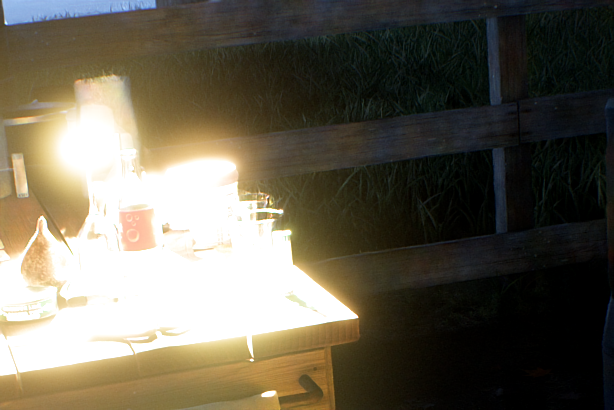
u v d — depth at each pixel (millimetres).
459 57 10589
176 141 7964
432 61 10019
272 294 2026
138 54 4666
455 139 5011
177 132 8206
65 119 3435
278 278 2062
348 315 1956
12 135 3388
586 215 5789
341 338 1949
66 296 2138
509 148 5095
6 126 3369
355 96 9099
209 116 9027
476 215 6428
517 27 4981
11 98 3863
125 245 2021
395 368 4556
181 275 2165
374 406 4256
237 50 11727
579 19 12477
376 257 5057
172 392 1907
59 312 2102
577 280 5250
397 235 5941
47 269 2146
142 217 2005
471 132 5018
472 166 6650
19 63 4581
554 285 5284
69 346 1938
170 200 2346
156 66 11686
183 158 4795
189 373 1905
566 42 10777
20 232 2638
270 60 11219
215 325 1966
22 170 2934
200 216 2362
